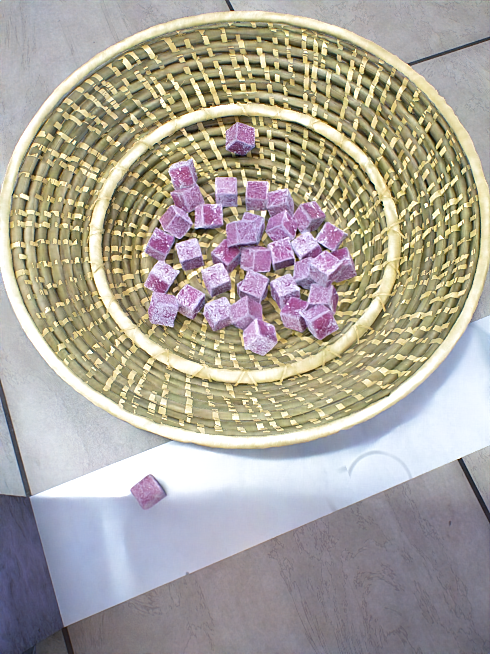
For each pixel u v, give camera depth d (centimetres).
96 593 51.5
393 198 56.8
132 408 45.1
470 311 46.7
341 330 55.5
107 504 54.0
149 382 48.5
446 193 53.1
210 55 59.0
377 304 53.1
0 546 43.9
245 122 62.7
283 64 59.1
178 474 54.9
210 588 51.7
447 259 51.1
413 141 55.7
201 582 51.8
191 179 60.1
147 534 53.1
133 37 56.4
